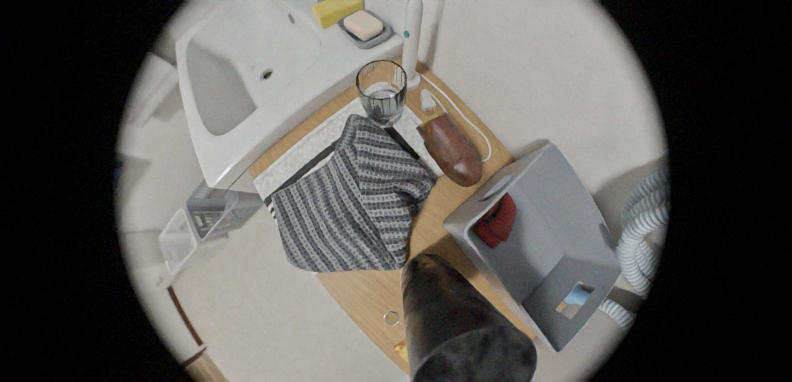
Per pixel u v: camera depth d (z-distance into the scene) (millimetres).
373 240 268
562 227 251
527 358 92
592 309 159
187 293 1007
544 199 257
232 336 963
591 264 212
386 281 282
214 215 1055
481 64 239
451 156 254
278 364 937
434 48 291
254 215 1097
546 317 206
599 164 171
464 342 165
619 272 161
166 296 914
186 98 303
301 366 938
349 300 277
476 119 319
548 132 218
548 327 190
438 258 256
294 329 983
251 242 1071
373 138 283
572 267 239
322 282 282
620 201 163
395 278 282
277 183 304
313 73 296
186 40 343
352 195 278
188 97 303
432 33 267
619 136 130
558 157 192
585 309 167
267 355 947
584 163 191
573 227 228
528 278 273
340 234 267
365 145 279
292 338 973
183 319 925
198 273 1035
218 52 452
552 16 116
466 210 236
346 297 278
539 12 123
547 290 245
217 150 279
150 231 790
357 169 288
